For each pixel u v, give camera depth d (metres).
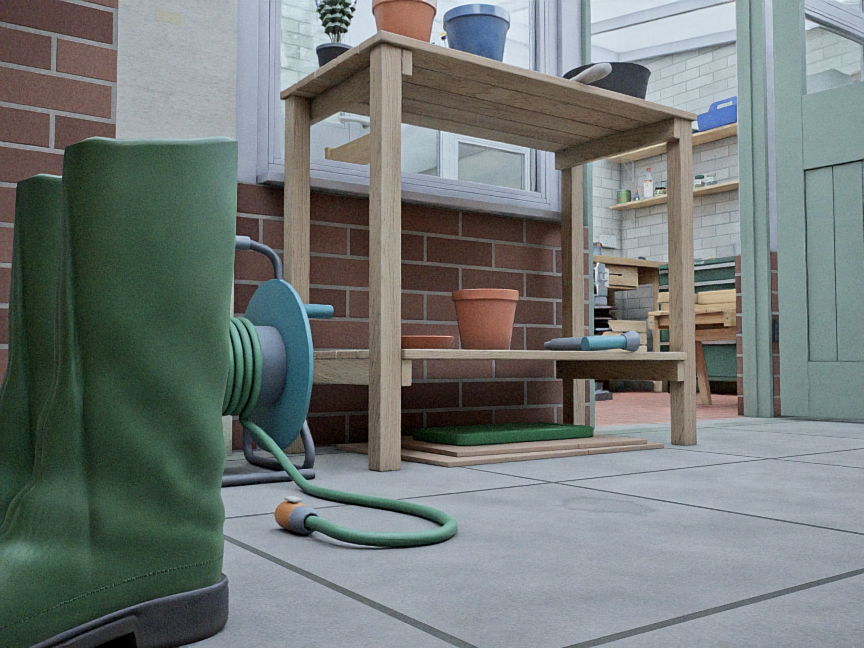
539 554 0.858
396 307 1.542
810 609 0.666
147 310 0.573
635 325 5.634
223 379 0.618
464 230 2.242
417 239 2.153
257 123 1.957
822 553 0.863
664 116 2.015
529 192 2.438
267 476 1.361
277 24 2.001
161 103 1.740
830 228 2.842
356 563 0.819
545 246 2.407
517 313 2.336
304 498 1.214
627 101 1.910
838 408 2.792
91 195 0.564
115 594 0.556
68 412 0.552
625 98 1.906
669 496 1.233
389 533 0.885
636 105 1.930
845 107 2.808
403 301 2.121
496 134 2.174
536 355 1.719
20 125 1.585
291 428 1.430
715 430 2.448
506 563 0.819
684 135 2.036
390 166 1.547
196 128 1.780
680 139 2.029
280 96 1.885
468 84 1.785
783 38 2.982
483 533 0.964
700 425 2.646
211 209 0.604
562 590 0.722
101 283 0.563
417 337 1.607
